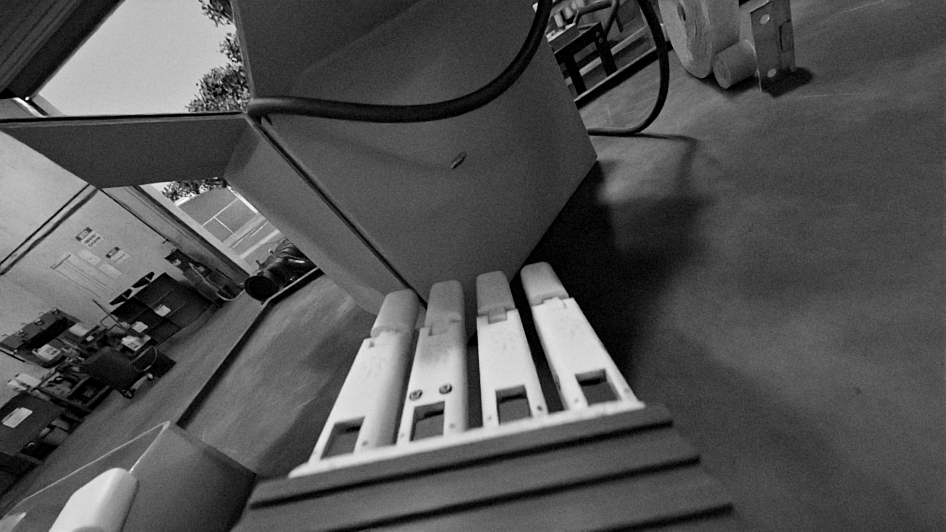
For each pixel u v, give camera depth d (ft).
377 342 0.387
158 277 19.138
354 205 0.561
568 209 0.912
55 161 0.484
